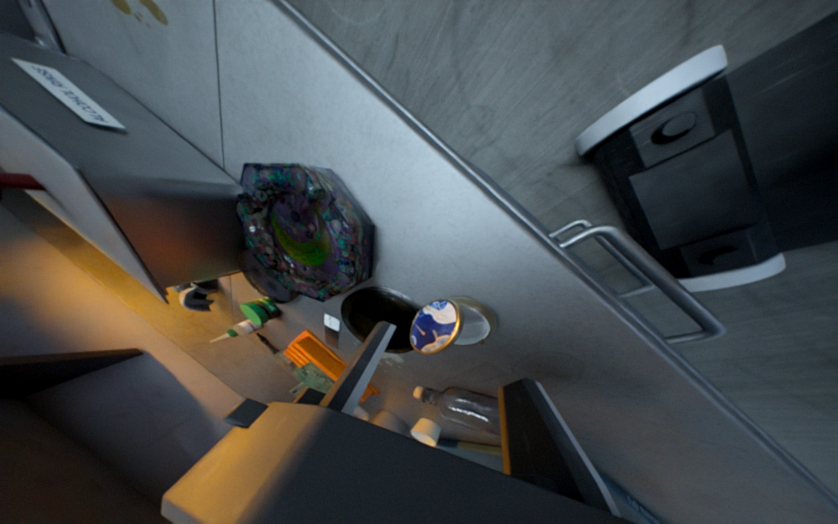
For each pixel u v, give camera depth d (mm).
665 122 369
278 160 144
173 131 175
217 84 132
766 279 547
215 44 117
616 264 675
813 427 684
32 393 337
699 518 156
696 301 146
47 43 181
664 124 367
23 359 276
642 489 167
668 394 113
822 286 512
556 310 115
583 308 108
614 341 110
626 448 150
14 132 110
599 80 489
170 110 166
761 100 345
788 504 118
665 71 445
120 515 269
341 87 100
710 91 346
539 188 654
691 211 435
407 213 123
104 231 151
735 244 422
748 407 737
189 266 209
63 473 265
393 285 164
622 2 423
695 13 397
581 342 119
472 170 117
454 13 531
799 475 108
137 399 393
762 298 570
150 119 168
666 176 424
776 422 724
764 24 375
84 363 346
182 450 386
